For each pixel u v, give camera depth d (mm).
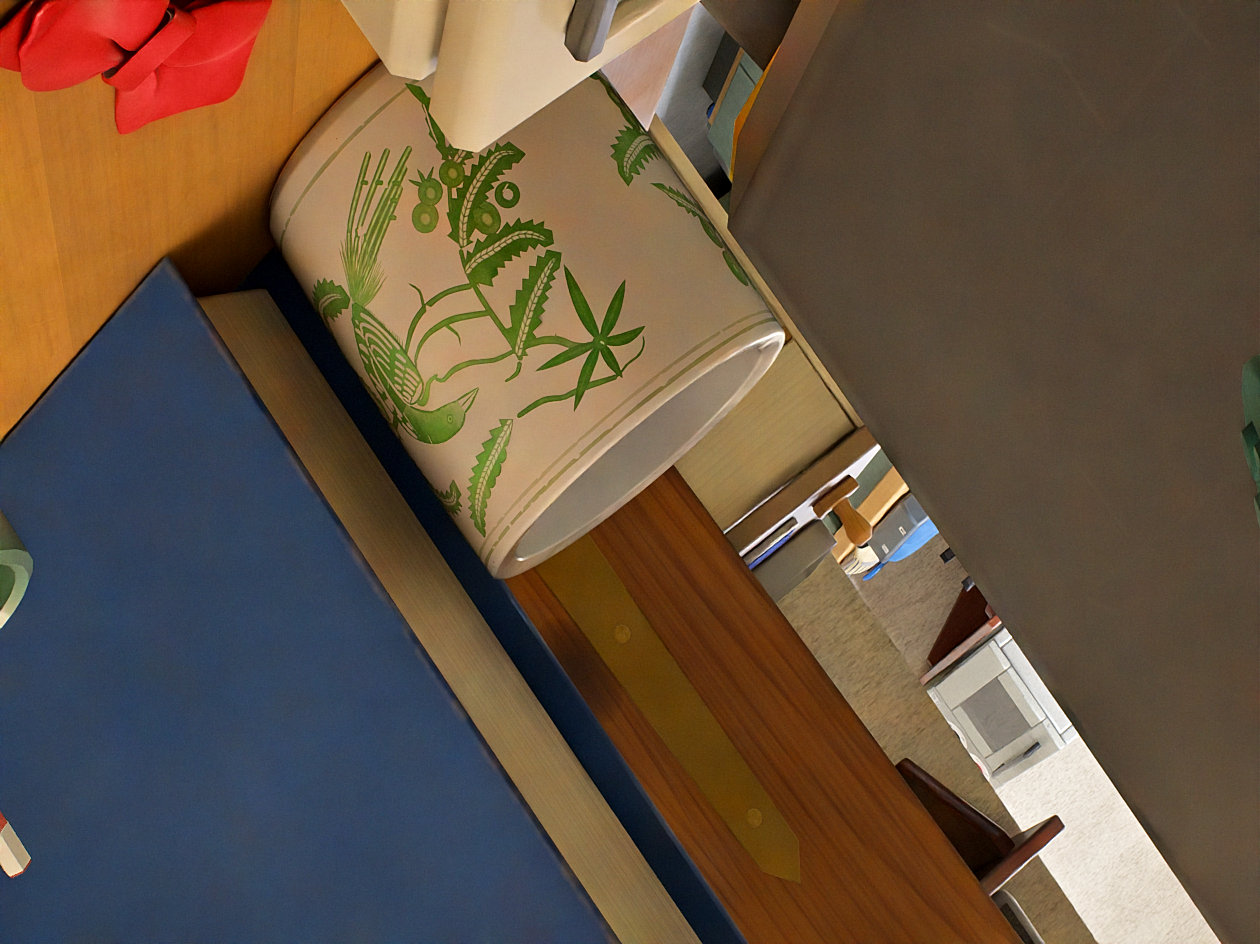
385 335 723
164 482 737
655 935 736
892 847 1080
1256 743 181
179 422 732
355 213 718
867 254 194
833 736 1095
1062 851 6048
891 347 199
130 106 590
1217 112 143
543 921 704
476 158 709
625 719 1087
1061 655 203
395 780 717
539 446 703
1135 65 148
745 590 1114
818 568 3265
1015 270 175
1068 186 162
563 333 701
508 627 774
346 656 719
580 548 1111
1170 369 163
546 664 770
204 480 731
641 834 765
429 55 413
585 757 769
